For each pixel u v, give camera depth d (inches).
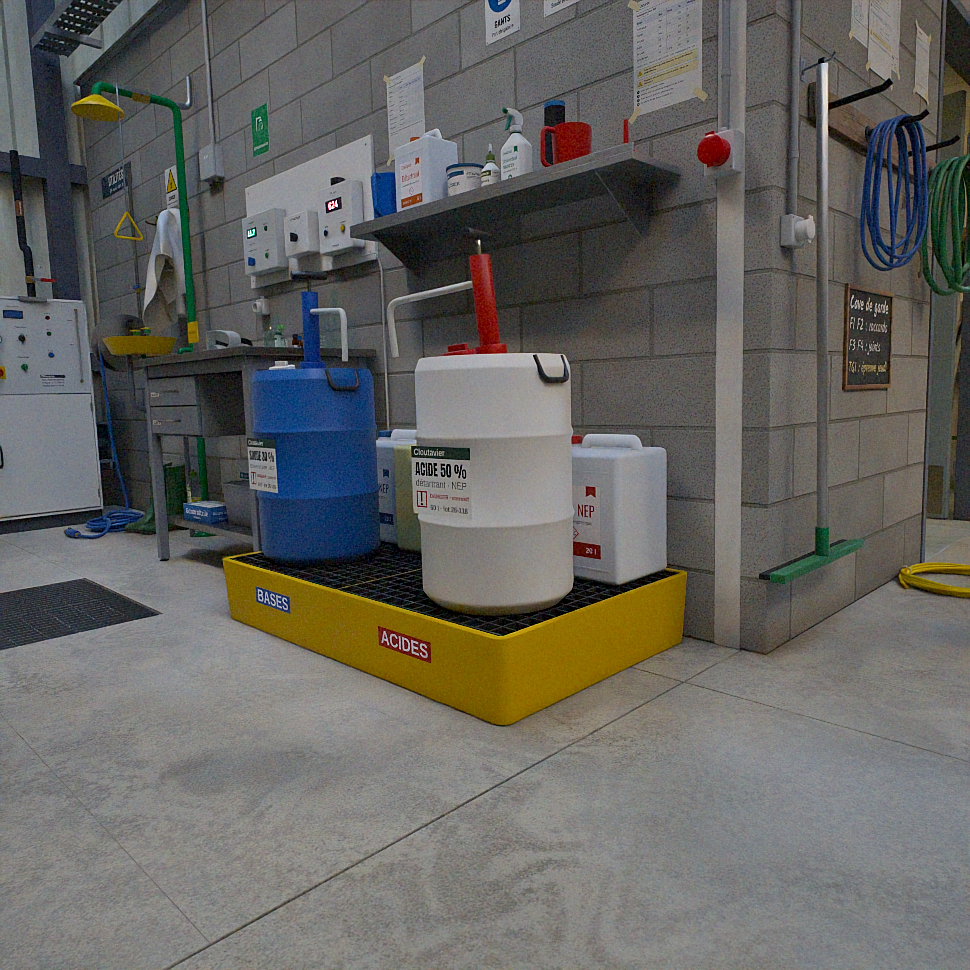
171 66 159.80
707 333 79.89
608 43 84.75
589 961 37.42
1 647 90.05
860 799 51.25
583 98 87.84
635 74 82.74
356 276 121.90
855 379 91.83
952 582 105.39
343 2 117.11
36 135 194.90
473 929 39.87
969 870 43.53
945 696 67.53
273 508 90.36
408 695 71.15
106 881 44.74
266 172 137.74
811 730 61.65
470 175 93.80
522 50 93.42
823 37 79.66
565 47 88.88
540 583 68.55
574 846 46.88
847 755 57.35
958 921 39.46
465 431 66.34
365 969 37.30
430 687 69.72
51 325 170.14
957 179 100.86
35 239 197.07
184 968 37.71
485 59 97.82
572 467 79.87
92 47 202.90
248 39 137.44
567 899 42.02
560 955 37.87
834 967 36.59
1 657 85.16
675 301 82.15
